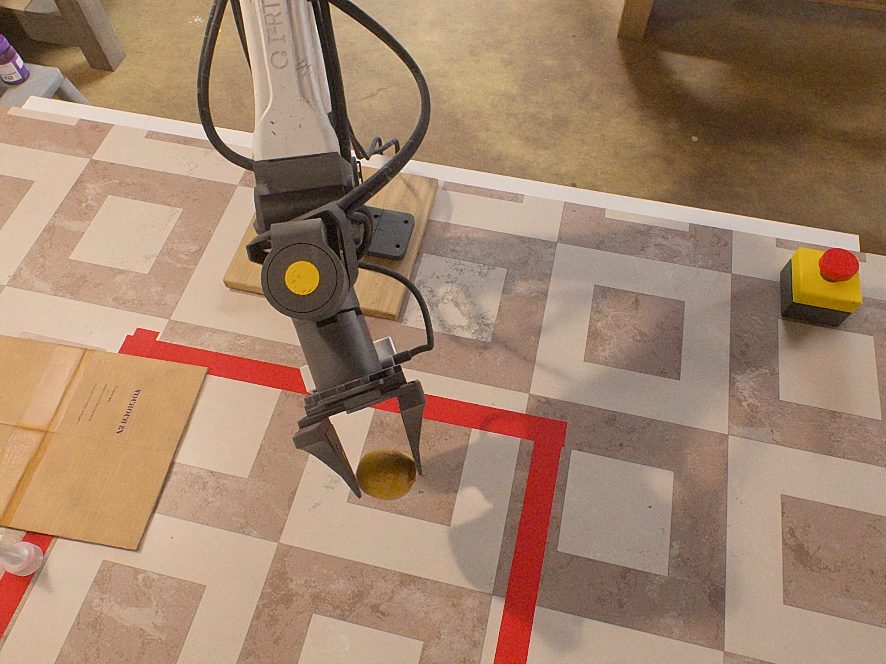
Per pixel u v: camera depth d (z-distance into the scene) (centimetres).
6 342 78.8
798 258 78.7
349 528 68.3
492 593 65.1
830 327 79.9
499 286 83.0
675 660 62.1
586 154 196.3
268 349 78.7
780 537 67.6
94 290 83.0
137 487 70.0
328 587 65.4
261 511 69.2
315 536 67.9
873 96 208.0
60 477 70.6
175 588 65.4
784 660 62.1
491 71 214.6
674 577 65.8
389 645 62.8
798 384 76.2
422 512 69.1
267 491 70.2
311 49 51.7
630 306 81.5
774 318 80.6
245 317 80.9
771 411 74.5
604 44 221.0
